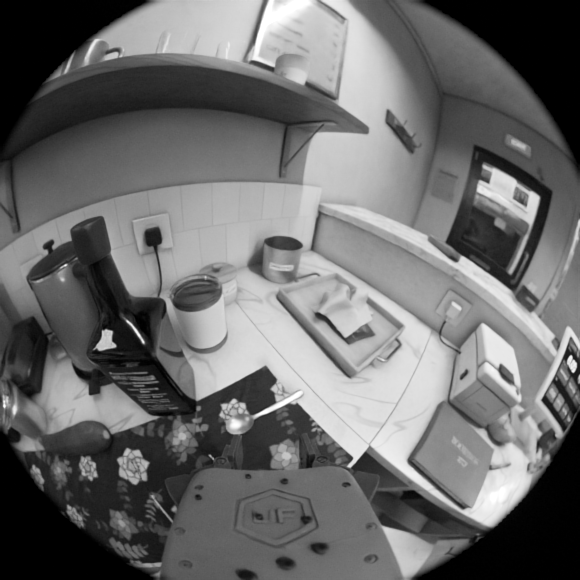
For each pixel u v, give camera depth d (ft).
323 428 0.739
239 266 1.820
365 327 1.309
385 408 0.827
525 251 2.349
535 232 1.833
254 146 1.235
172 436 0.575
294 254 1.556
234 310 1.347
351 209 2.118
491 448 0.360
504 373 0.502
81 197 0.604
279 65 0.612
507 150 1.649
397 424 0.737
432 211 4.857
